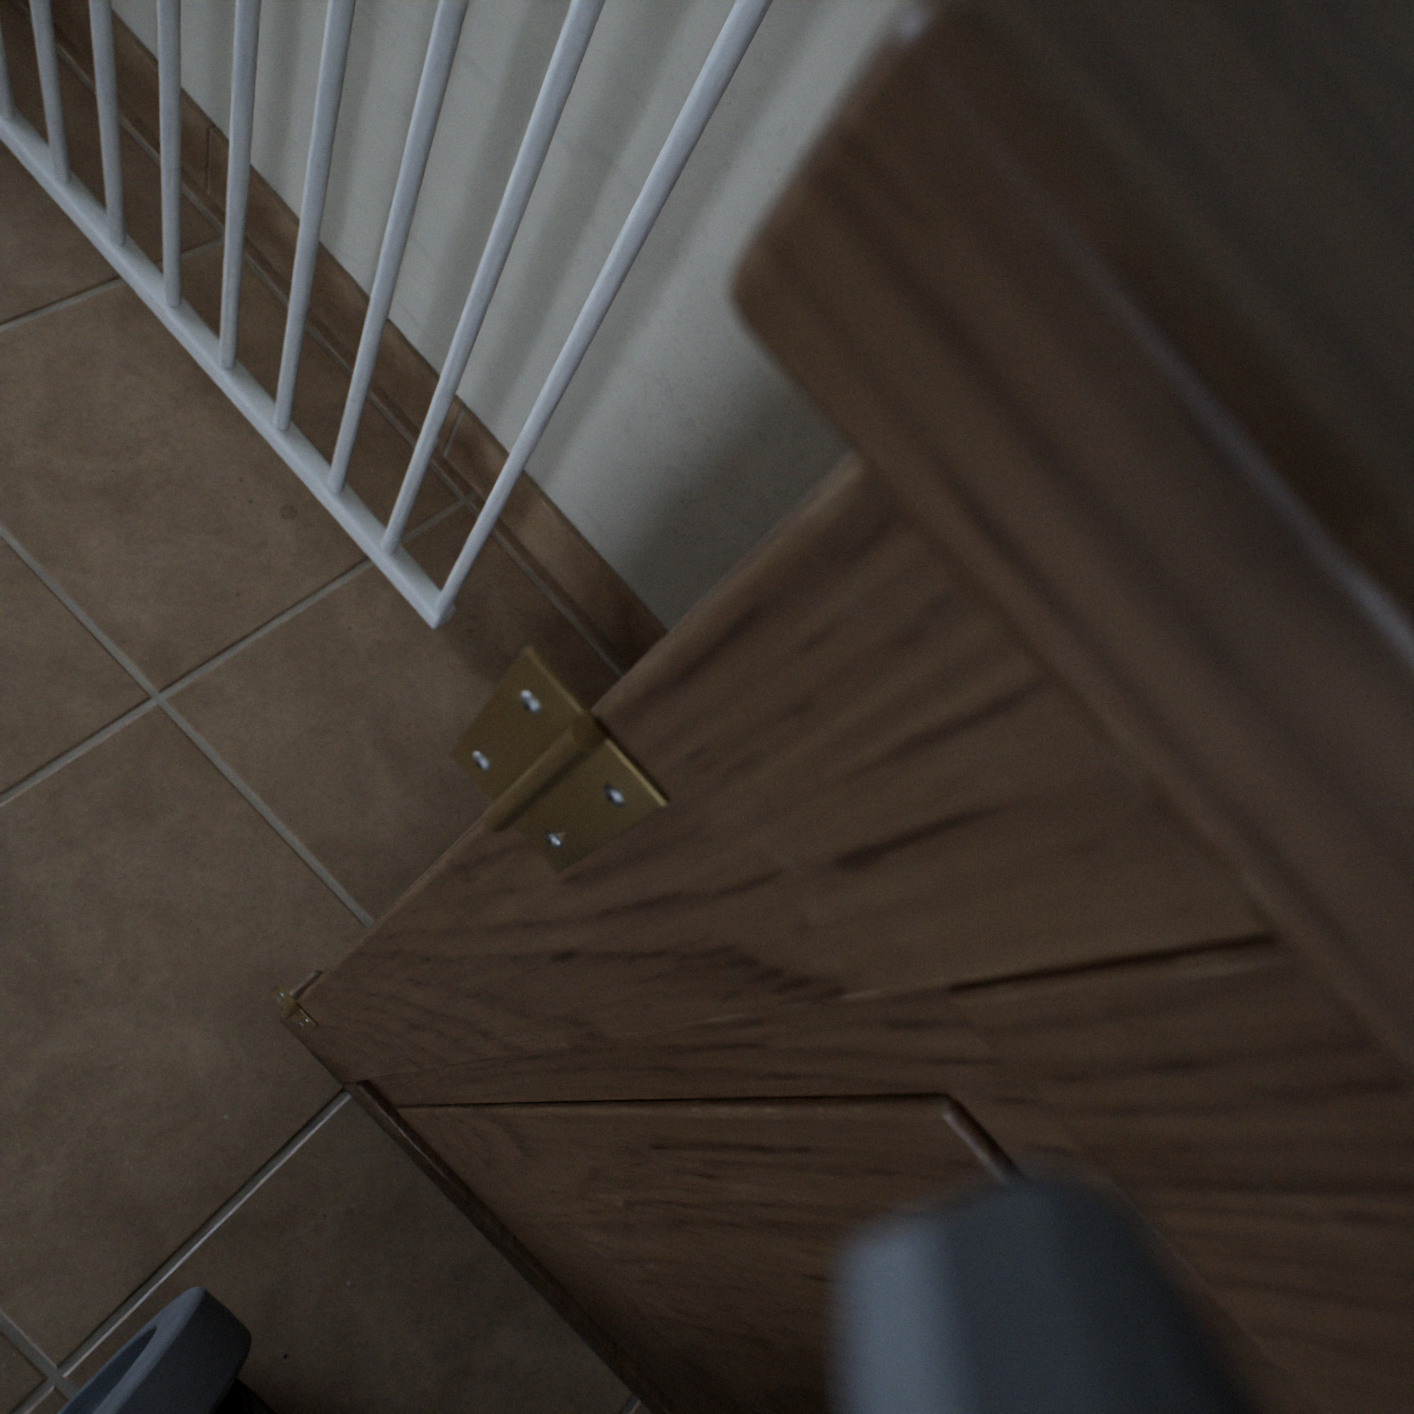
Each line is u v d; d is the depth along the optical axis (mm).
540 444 919
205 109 931
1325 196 69
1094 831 107
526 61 678
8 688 789
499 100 712
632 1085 292
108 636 832
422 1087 529
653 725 150
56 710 799
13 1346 669
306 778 862
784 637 119
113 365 905
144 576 859
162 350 929
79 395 884
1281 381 60
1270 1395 170
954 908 131
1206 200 62
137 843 793
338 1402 733
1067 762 103
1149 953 116
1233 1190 129
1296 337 61
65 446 865
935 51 59
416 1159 680
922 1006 164
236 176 695
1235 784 75
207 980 783
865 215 67
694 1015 209
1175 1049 120
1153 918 109
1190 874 102
